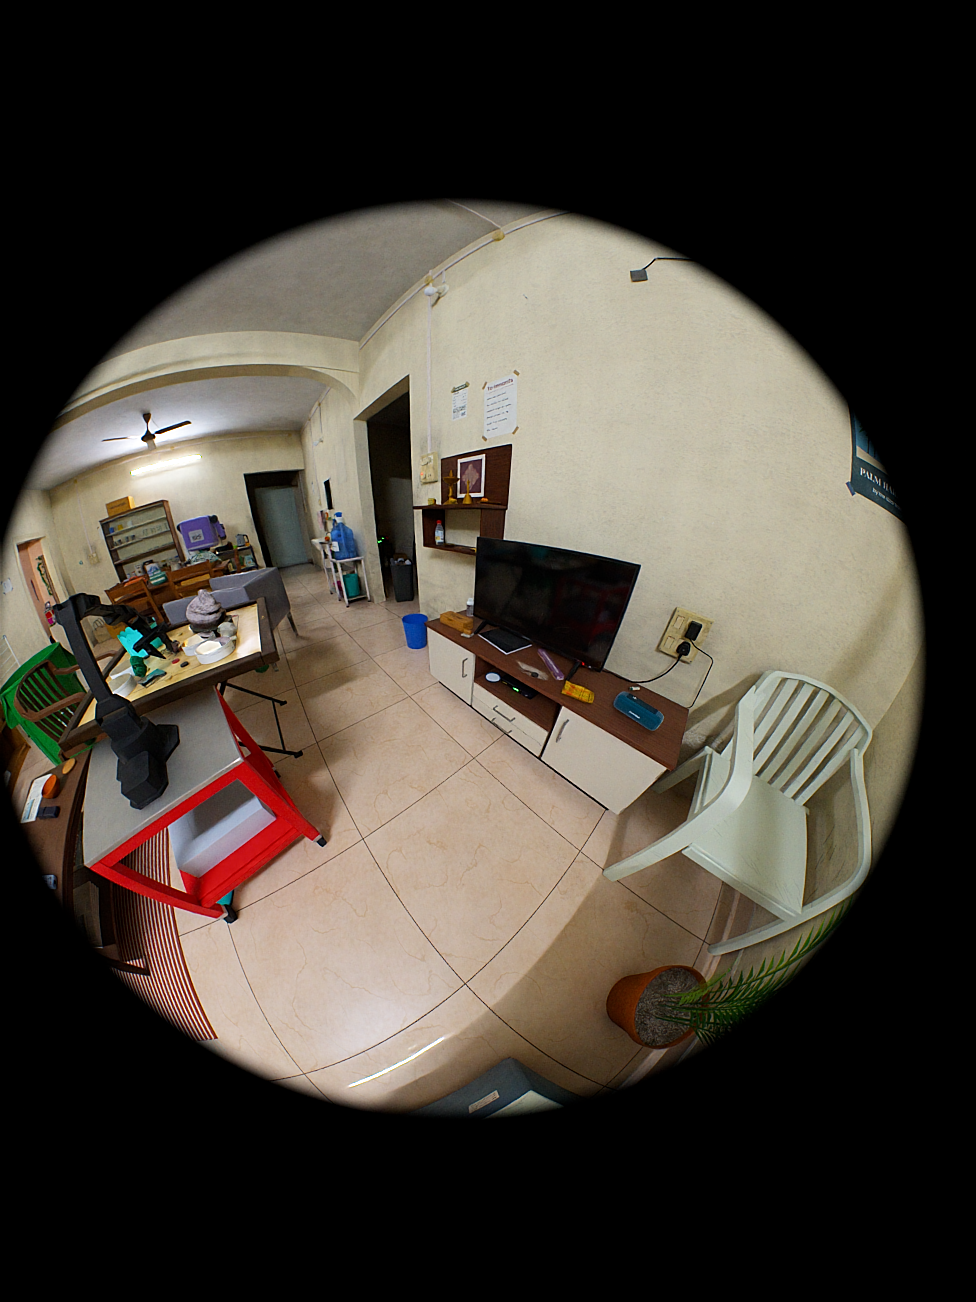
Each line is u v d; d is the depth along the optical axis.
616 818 0.862
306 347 1.114
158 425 1.388
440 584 1.798
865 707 0.261
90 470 1.170
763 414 0.282
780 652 0.503
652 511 0.685
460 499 1.314
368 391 1.515
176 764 0.401
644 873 0.660
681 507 0.609
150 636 0.558
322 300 0.713
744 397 0.295
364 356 1.352
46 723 0.368
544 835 0.833
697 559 0.635
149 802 0.306
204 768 0.410
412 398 1.239
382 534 4.538
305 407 2.421
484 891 0.673
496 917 0.601
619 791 0.765
